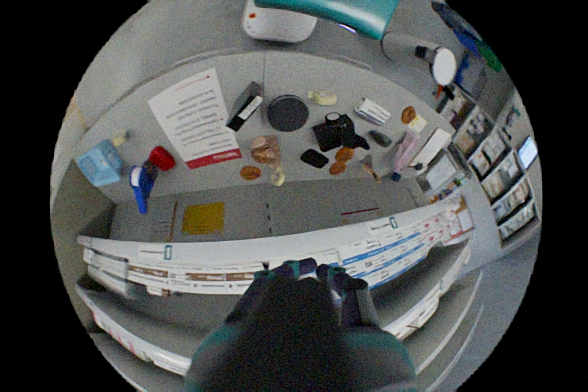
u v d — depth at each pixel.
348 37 0.556
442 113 0.999
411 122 0.386
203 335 0.229
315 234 0.261
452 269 0.240
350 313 0.051
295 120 0.339
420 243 0.366
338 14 0.100
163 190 0.461
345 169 0.609
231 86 0.237
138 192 0.246
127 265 0.202
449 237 1.379
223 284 0.264
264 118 0.339
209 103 0.255
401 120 0.379
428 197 1.444
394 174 0.651
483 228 0.736
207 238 0.448
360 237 0.269
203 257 0.208
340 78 0.260
